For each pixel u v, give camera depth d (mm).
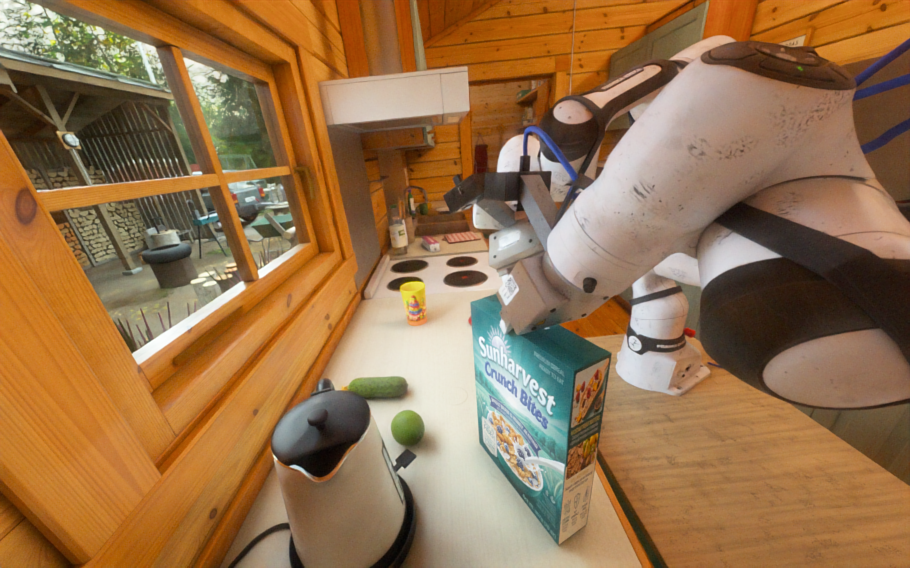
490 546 449
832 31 1613
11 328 260
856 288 140
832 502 529
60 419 286
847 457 596
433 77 987
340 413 401
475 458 578
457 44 3026
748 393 756
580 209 262
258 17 688
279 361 639
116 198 424
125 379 362
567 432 356
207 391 477
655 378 781
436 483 542
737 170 183
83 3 399
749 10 1974
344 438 371
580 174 293
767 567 460
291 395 711
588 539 446
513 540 453
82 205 384
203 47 602
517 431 459
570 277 285
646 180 208
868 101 1479
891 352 140
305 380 766
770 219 186
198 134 587
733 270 188
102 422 319
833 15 1603
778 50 178
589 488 426
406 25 1347
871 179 192
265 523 506
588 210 255
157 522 364
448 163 3442
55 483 279
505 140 5085
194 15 547
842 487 549
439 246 1882
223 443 473
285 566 449
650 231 229
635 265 252
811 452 611
